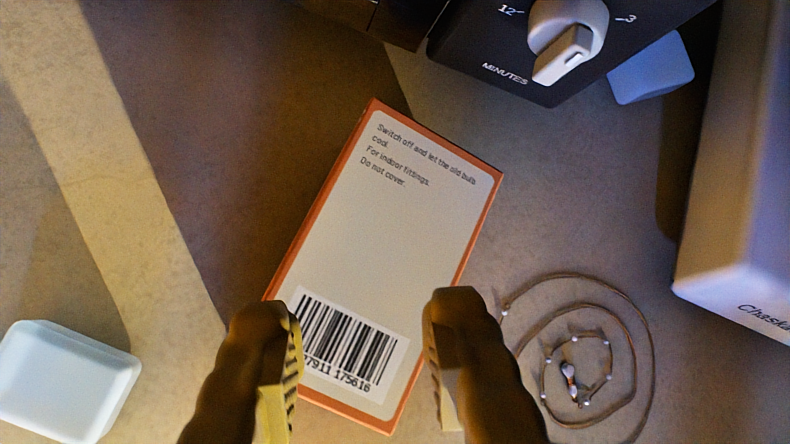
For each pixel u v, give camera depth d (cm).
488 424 9.8
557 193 29.4
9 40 21.9
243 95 24.8
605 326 29.0
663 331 30.2
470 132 28.3
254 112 24.8
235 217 23.8
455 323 13.8
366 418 17.8
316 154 25.4
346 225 18.7
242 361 12.8
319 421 23.5
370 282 18.6
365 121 19.6
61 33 22.7
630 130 31.8
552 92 24.7
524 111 29.6
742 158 27.2
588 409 27.8
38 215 21.3
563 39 18.0
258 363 12.2
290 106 25.4
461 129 28.1
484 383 11.3
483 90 29.0
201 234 23.2
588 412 27.8
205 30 24.7
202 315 22.7
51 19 22.6
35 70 22.1
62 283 21.2
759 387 31.9
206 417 10.4
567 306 28.4
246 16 25.4
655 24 18.6
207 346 22.5
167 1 24.3
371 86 26.9
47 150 21.8
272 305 13.9
